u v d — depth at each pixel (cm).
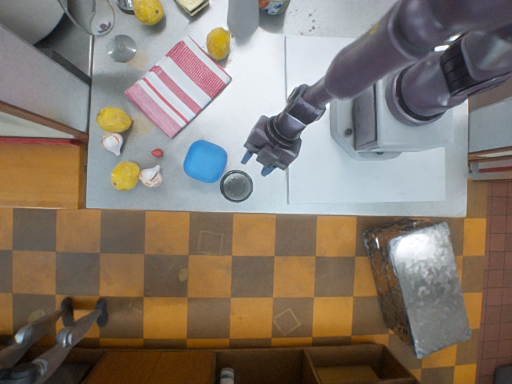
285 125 39.7
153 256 168.2
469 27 15.5
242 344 173.4
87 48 79.2
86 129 62.0
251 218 173.9
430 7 16.1
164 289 168.9
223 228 172.3
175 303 169.5
